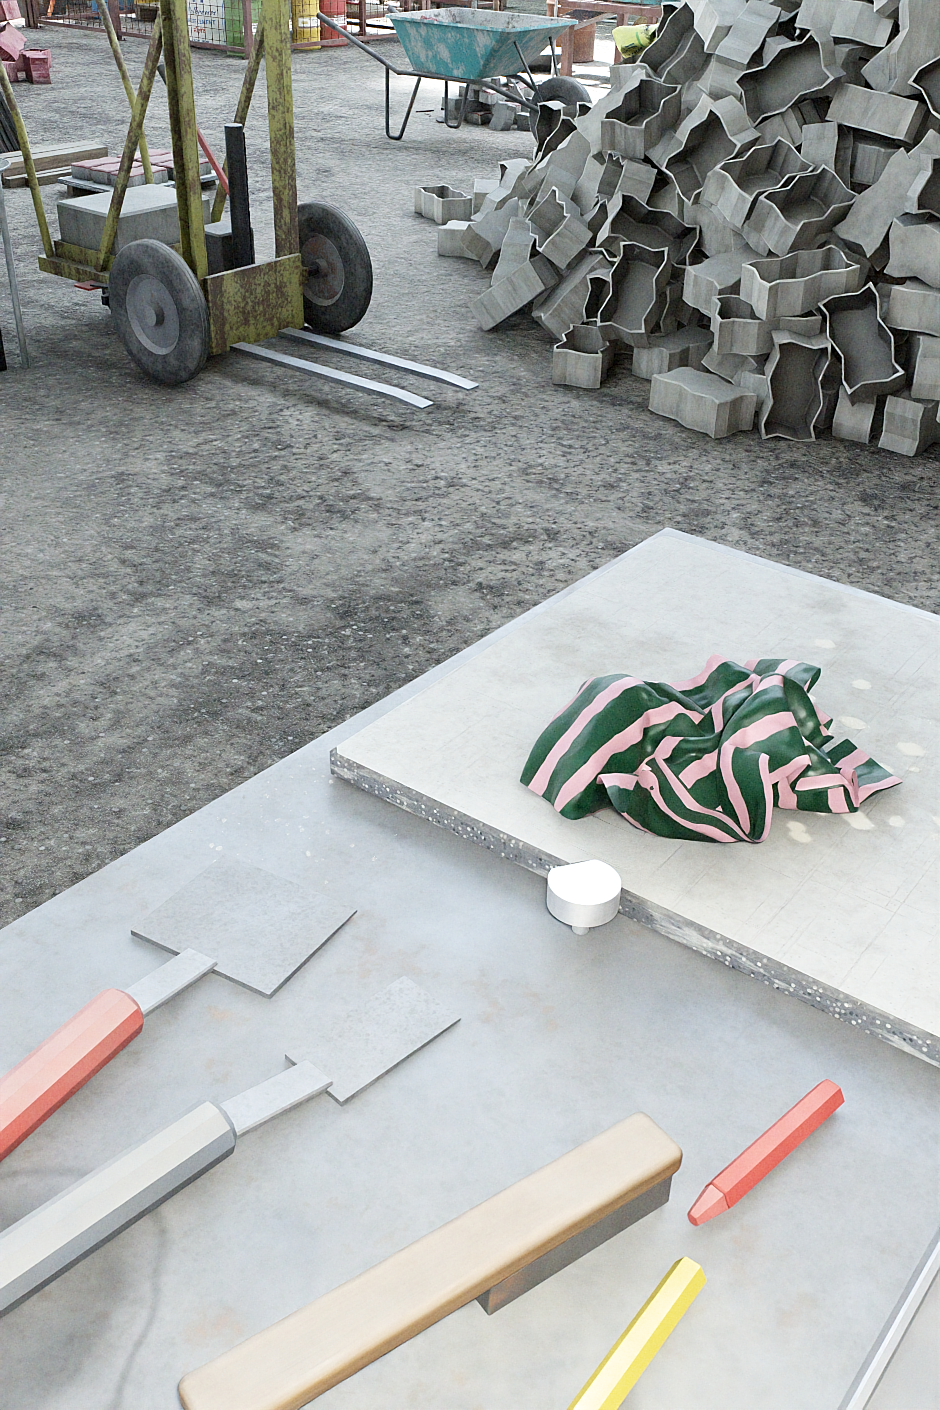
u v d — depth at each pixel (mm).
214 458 3485
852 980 742
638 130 4076
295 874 839
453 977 766
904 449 3613
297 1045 714
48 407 3768
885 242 3665
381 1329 544
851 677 1017
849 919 785
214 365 4102
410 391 3947
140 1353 571
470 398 3909
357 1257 613
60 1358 569
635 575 1152
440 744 928
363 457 3514
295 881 833
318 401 3859
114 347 4225
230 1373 527
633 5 8845
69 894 818
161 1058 710
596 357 3952
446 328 4472
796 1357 577
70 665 2598
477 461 3509
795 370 3683
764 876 816
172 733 2408
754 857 832
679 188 4021
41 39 10576
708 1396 561
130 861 846
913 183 3578
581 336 4205
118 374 4013
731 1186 633
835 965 752
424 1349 576
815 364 3662
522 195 5321
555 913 779
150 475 3382
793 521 3238
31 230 5452
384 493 3322
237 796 906
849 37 3934
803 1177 655
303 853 857
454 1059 714
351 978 763
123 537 3078
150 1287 597
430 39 6913
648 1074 708
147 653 2643
